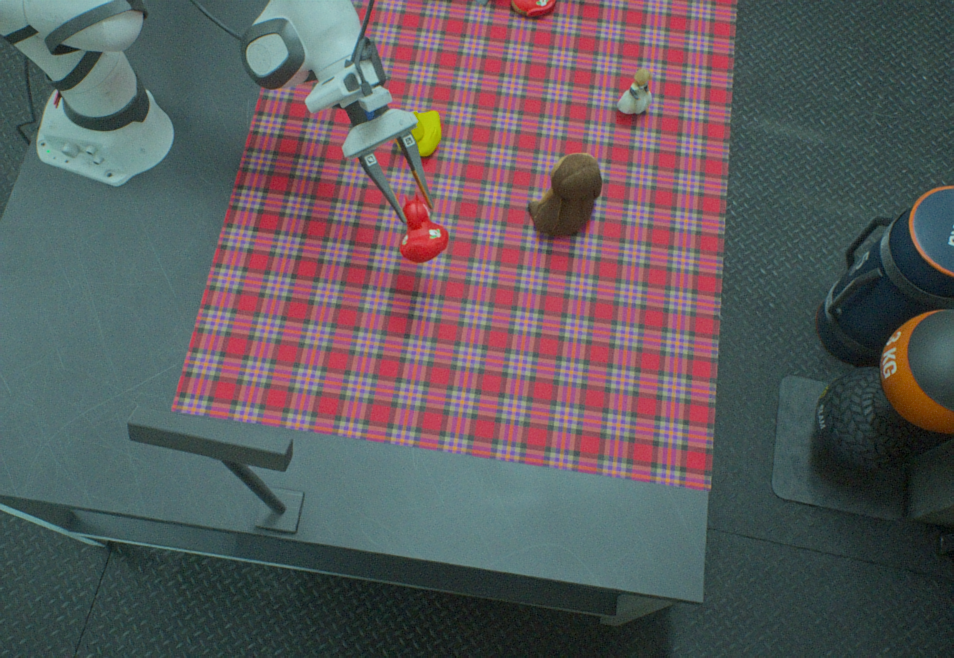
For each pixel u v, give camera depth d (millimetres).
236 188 1510
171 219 1488
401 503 1328
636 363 1413
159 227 1482
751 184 2353
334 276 1456
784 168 2373
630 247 1485
